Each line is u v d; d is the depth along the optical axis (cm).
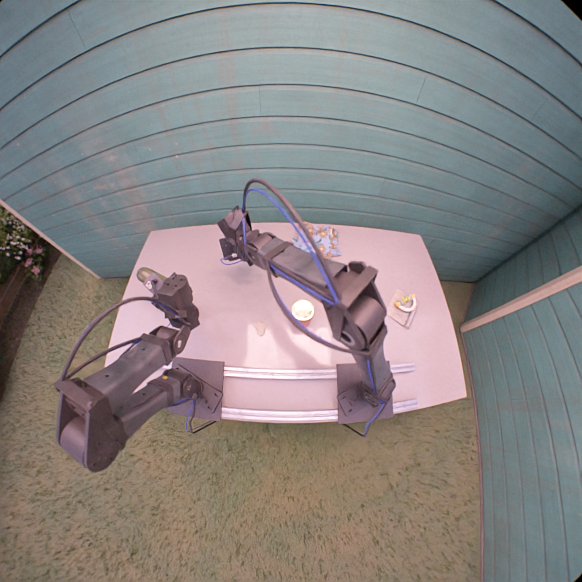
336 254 77.1
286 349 62.0
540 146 37.2
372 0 19.5
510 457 64.6
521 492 48.9
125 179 72.0
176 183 80.1
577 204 50.0
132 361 26.6
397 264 77.0
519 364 76.5
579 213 50.9
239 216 39.8
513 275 99.3
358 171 75.2
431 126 48.9
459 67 28.0
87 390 18.7
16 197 59.1
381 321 28.1
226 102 48.9
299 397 55.3
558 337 53.6
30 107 28.5
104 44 23.2
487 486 71.6
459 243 109.6
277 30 28.6
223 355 61.0
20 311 146.1
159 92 41.3
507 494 56.1
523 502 45.2
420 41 25.5
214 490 90.3
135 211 92.5
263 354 61.3
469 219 87.9
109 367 23.4
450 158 58.6
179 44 29.2
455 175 65.6
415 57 29.8
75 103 34.8
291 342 63.0
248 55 35.0
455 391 52.4
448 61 27.7
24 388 105.3
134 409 24.8
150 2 17.8
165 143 60.2
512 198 65.4
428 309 67.5
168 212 97.1
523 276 86.9
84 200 76.8
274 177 81.3
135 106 43.4
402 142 58.3
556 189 49.3
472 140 48.0
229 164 74.0
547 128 30.4
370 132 57.4
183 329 38.7
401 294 70.0
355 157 68.9
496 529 51.0
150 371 28.7
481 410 99.8
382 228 108.0
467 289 158.9
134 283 73.5
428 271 75.7
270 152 69.4
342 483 93.4
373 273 24.5
